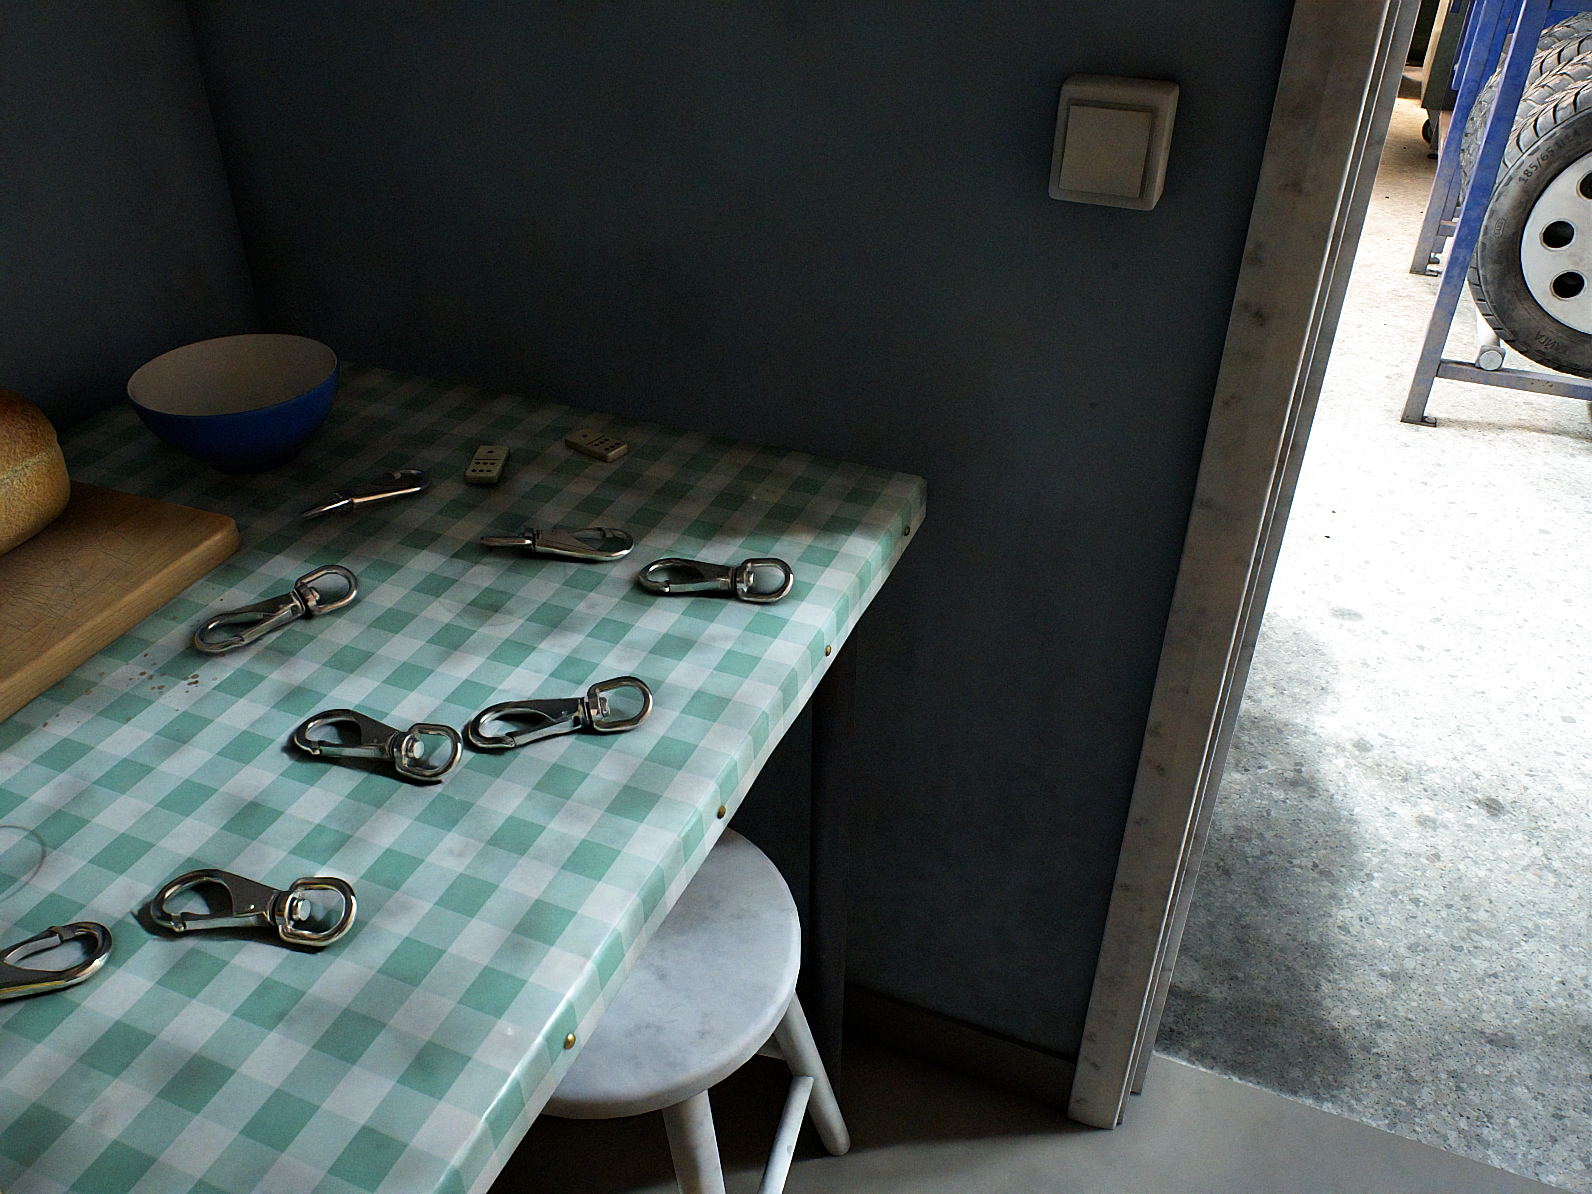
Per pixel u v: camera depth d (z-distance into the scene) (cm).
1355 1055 142.9
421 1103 53.3
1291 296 84.1
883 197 92.6
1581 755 184.6
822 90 90.3
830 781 109.2
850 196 93.6
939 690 114.5
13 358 100.1
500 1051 55.4
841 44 88.1
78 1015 56.8
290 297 120.1
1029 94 85.0
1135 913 117.5
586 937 60.6
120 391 110.0
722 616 82.2
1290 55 76.7
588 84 97.0
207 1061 54.9
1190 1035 145.0
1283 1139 134.4
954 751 117.6
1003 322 94.1
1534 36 228.2
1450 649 205.5
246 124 111.5
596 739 72.3
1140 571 100.4
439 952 59.8
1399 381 288.9
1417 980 151.5
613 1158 132.3
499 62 98.9
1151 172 81.2
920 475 103.6
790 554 88.4
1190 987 150.5
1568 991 150.2
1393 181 414.4
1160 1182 130.4
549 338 110.9
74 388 105.7
